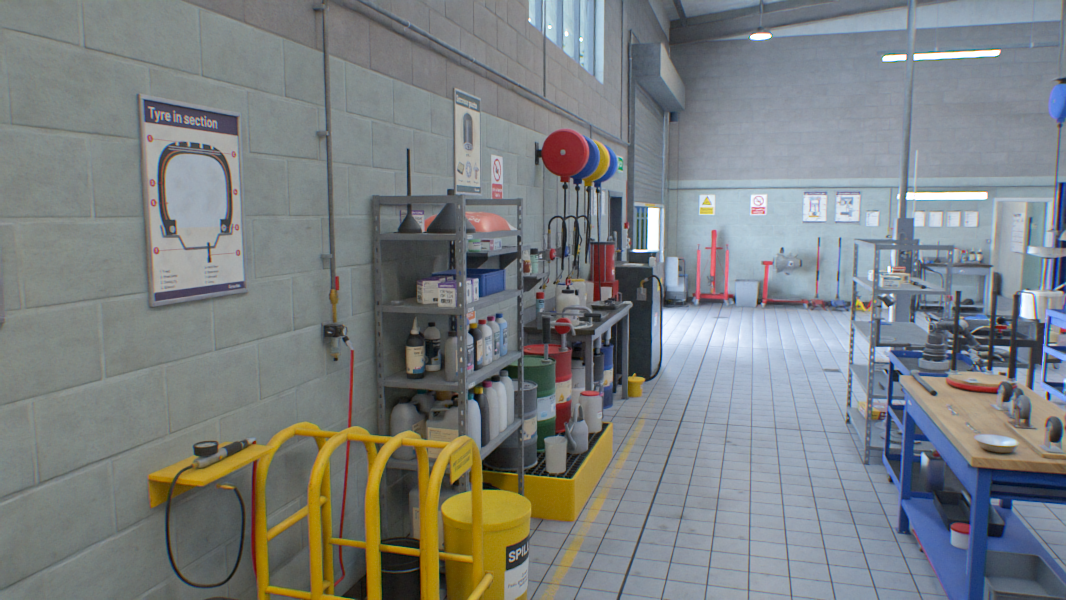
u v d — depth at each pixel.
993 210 13.693
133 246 2.169
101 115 2.047
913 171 14.006
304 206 2.992
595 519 4.467
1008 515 4.003
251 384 2.706
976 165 13.702
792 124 14.502
